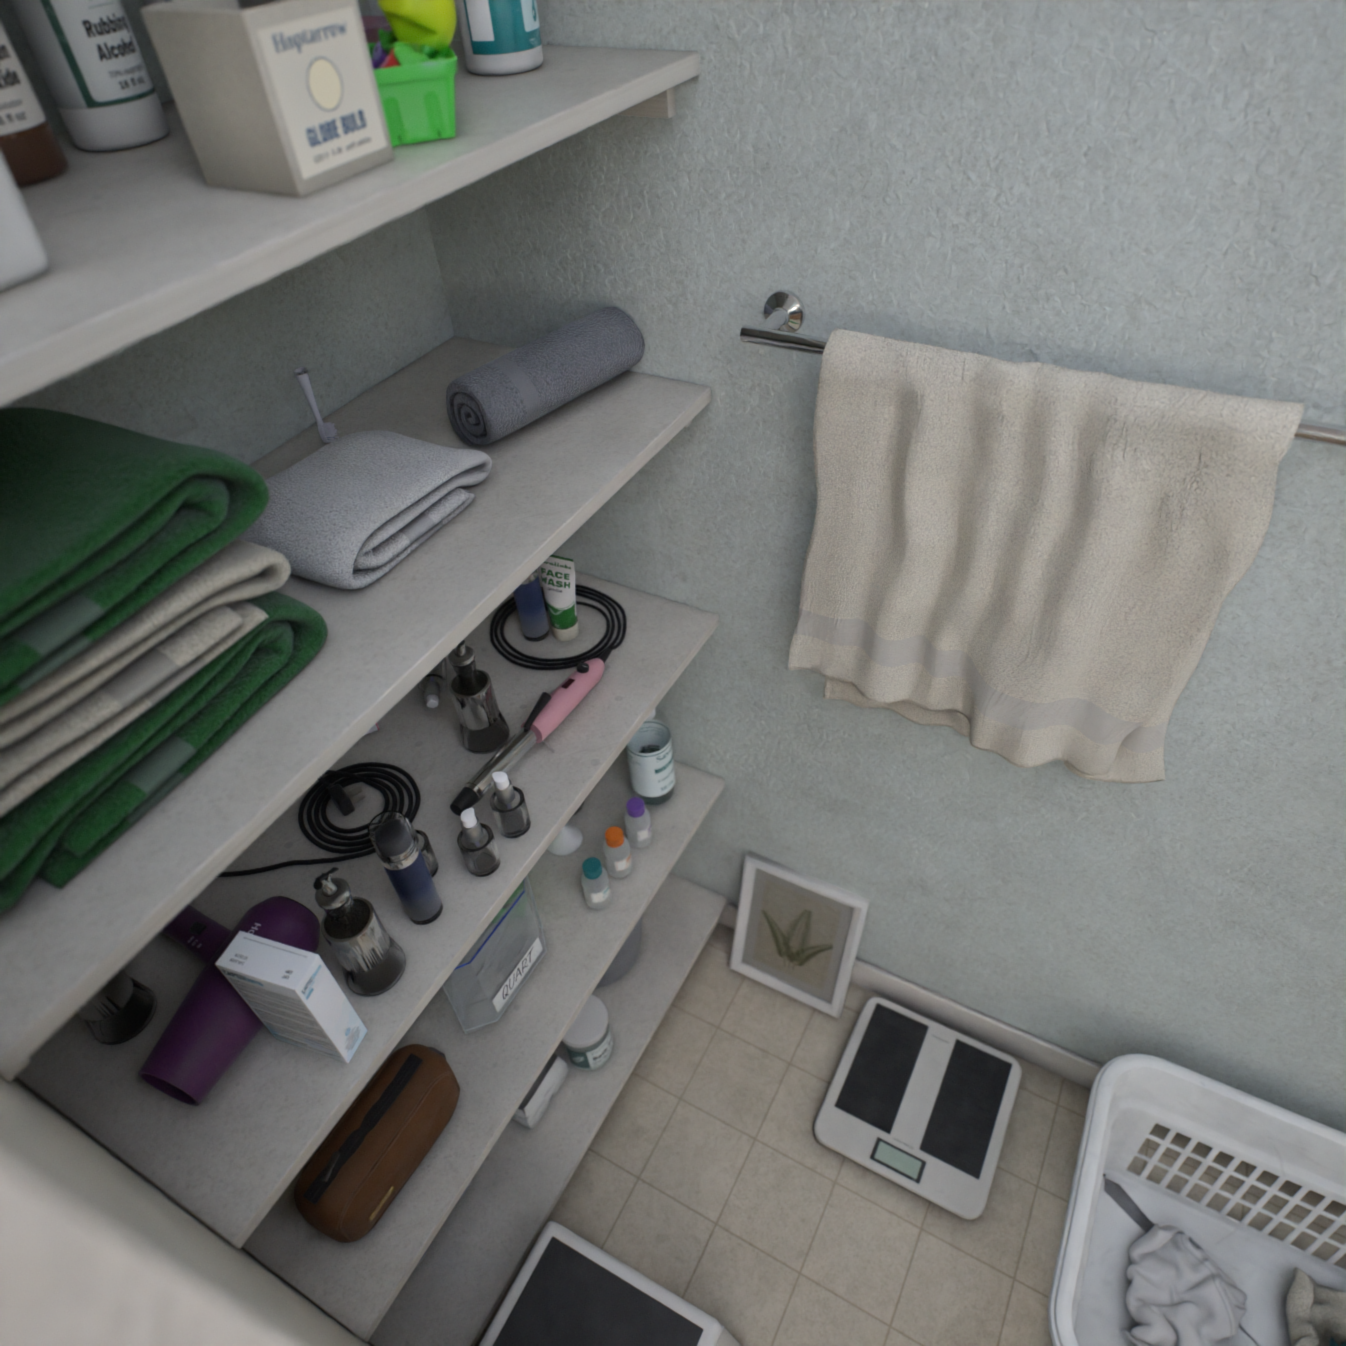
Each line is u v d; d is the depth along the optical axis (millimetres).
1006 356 916
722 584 1316
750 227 959
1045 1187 1555
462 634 817
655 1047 1766
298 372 992
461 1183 1164
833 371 916
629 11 881
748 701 1455
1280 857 1144
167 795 682
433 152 661
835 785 1483
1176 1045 1482
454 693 1120
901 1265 1484
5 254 494
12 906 618
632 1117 1674
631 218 1019
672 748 1642
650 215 1006
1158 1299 1411
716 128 912
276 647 752
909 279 914
